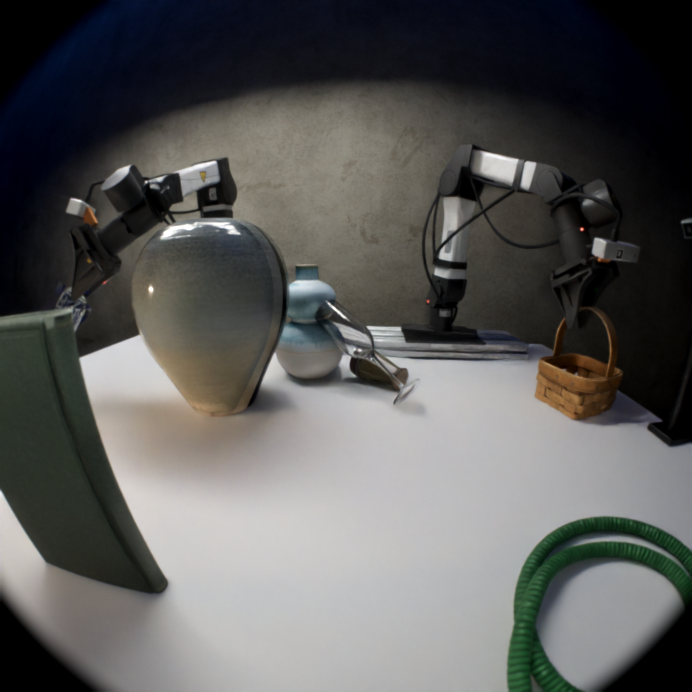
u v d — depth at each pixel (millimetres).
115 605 138
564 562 165
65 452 122
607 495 243
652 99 713
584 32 680
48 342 108
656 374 1090
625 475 265
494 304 1118
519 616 129
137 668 96
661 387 1101
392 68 906
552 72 806
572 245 411
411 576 196
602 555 169
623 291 1023
